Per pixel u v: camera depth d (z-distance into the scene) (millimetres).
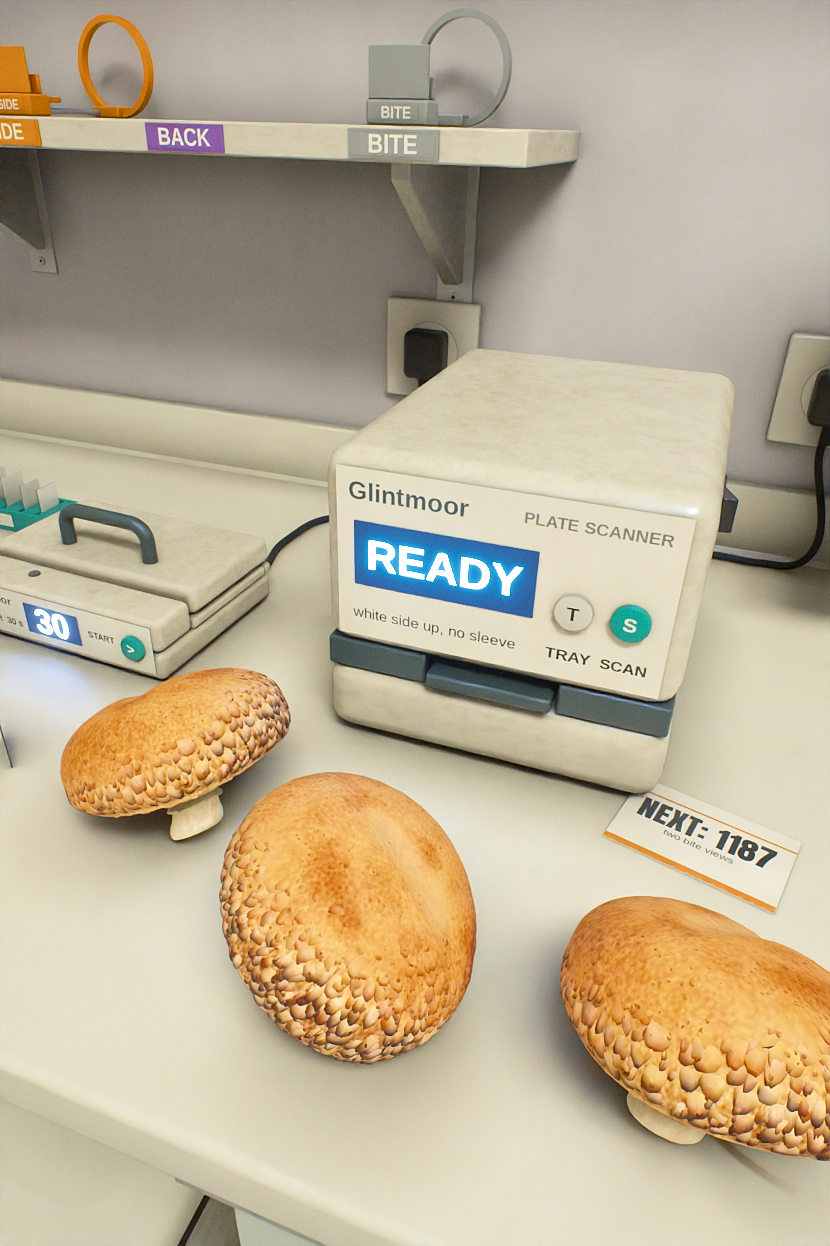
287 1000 282
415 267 713
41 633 552
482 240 683
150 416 866
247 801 443
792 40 556
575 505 374
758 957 269
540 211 658
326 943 284
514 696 432
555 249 667
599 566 384
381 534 416
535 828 430
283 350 792
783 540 701
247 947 288
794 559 704
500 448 409
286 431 818
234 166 725
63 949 361
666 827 431
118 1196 757
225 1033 330
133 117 736
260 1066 319
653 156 614
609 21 585
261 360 806
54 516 626
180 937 368
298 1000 281
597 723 431
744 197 607
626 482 374
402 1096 310
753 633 604
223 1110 304
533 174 647
